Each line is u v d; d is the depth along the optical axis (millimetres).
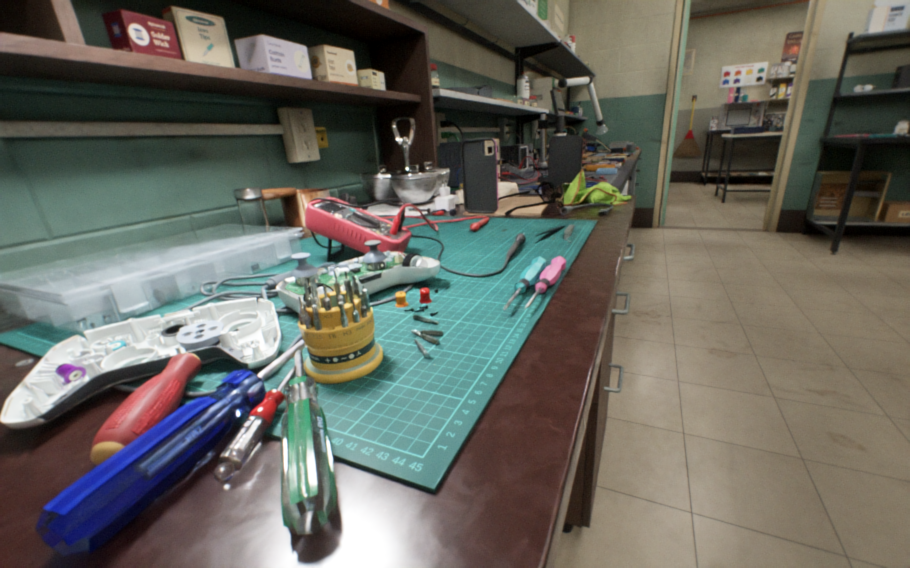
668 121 3463
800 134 3149
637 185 3451
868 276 2365
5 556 163
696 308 2076
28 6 454
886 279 2306
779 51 5891
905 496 985
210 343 295
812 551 872
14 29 480
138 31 539
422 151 1173
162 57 528
